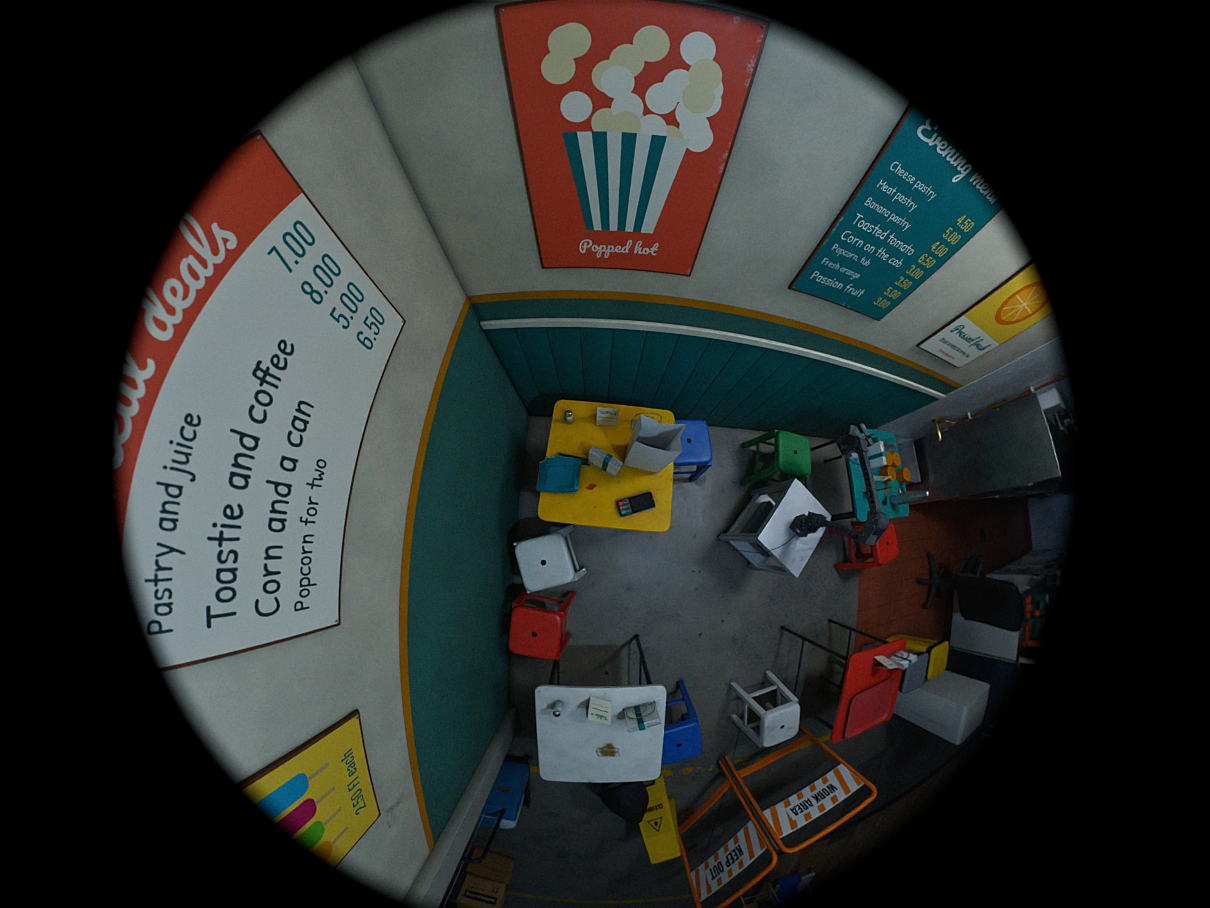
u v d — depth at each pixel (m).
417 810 0.409
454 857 0.389
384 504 0.594
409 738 0.516
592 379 1.497
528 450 1.979
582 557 1.789
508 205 0.555
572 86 0.259
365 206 0.342
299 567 0.323
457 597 0.973
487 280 0.829
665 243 0.659
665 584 1.737
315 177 0.205
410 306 0.603
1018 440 0.702
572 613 1.691
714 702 1.493
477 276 0.806
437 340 0.768
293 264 0.242
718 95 0.245
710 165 0.408
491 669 1.261
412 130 0.300
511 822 0.898
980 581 0.936
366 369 0.484
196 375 0.140
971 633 1.098
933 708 0.818
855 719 0.814
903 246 0.405
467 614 1.049
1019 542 1.557
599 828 1.162
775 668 1.538
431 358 0.753
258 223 0.153
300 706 0.246
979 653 0.929
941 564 1.608
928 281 0.465
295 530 0.324
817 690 1.451
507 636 1.580
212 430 0.174
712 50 0.158
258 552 0.245
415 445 0.723
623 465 1.206
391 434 0.613
